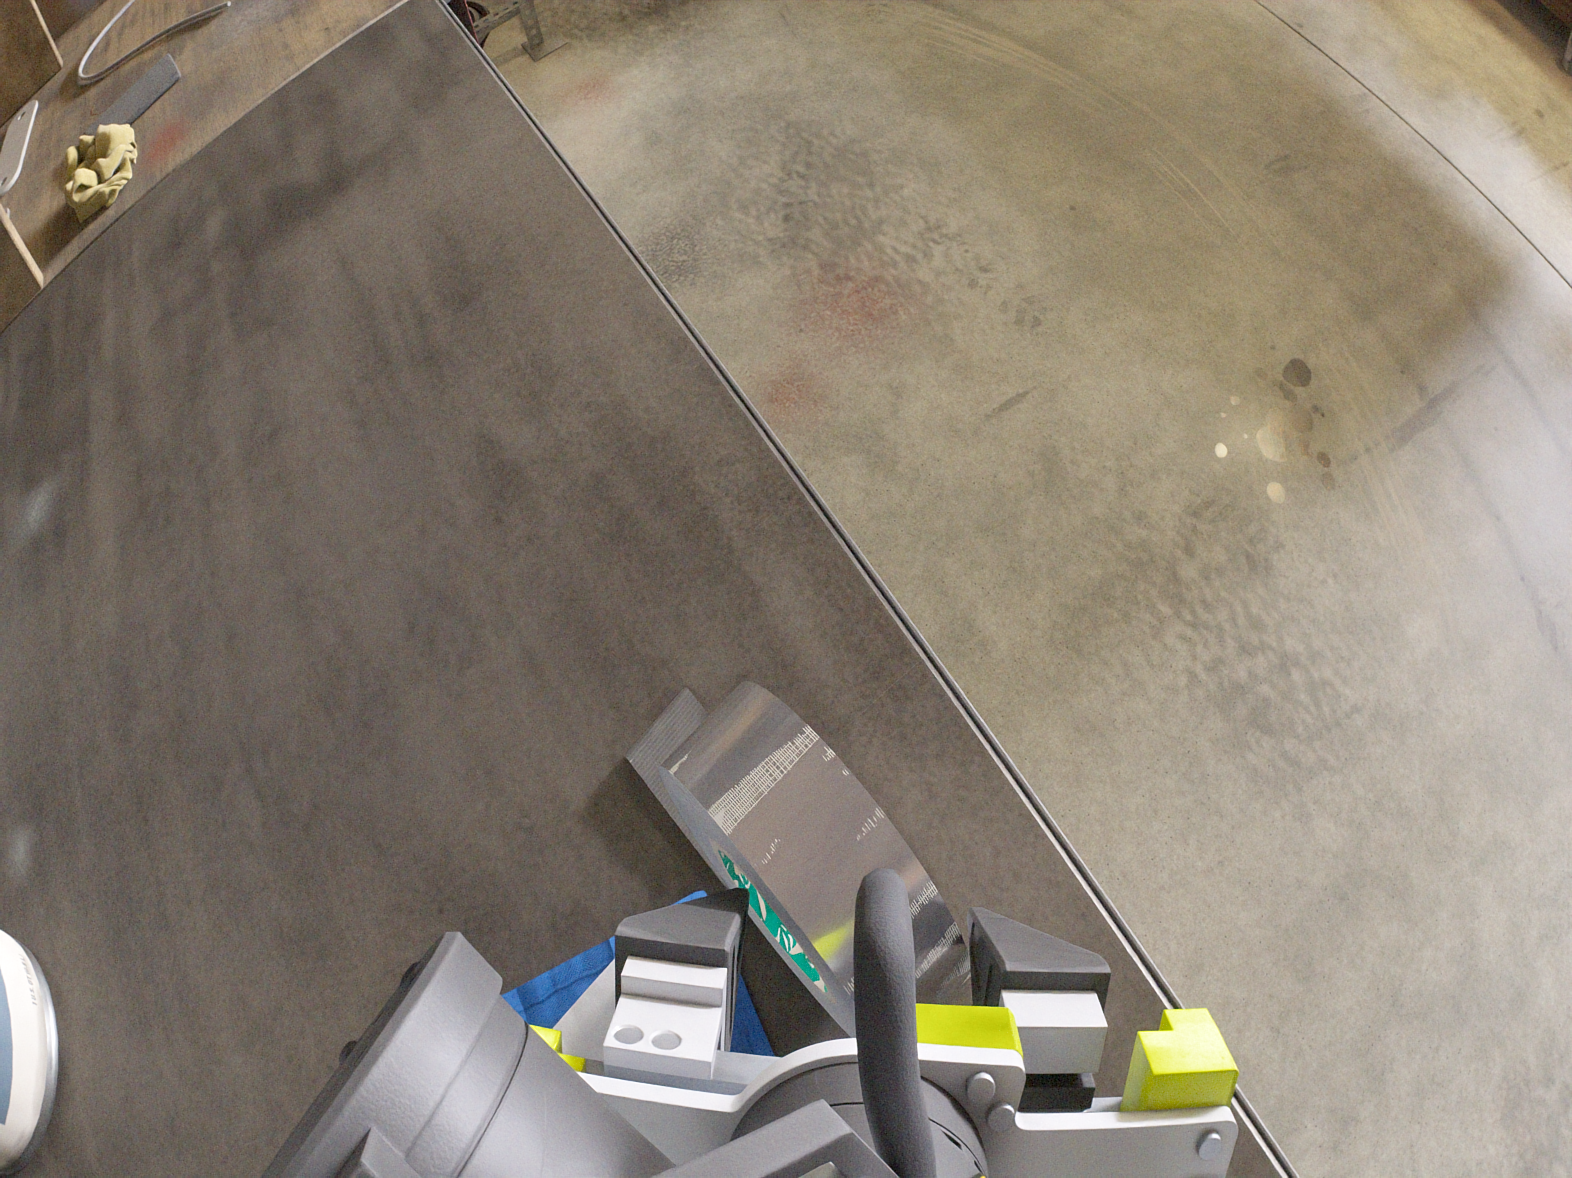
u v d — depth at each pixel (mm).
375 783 392
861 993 98
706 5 2238
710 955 219
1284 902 1189
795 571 414
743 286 1778
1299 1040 1103
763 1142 82
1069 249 1738
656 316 487
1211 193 1777
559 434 461
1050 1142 182
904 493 1543
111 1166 318
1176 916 1207
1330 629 1352
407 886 370
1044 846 351
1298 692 1317
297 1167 76
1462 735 1241
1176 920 1205
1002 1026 192
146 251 600
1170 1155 182
